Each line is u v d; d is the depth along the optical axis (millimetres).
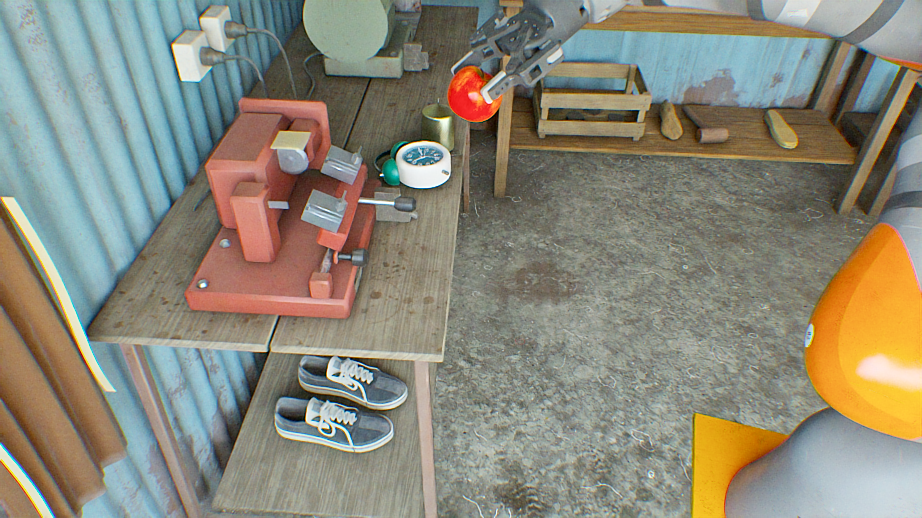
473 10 2035
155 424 1128
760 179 2783
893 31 760
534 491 1643
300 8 2004
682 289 2236
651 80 2866
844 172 2836
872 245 682
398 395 1525
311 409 1425
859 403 647
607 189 2707
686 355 2003
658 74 2854
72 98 920
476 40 842
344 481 1394
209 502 1489
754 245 2430
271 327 969
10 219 824
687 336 2065
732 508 911
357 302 1014
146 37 1125
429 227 1165
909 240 651
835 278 706
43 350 850
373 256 1100
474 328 2079
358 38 1438
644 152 2525
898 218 675
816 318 697
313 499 1361
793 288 2248
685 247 2415
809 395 1890
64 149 921
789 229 2510
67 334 860
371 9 1394
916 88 2557
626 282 2260
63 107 907
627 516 1595
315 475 1404
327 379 1528
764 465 886
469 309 2146
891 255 655
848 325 653
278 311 977
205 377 1429
